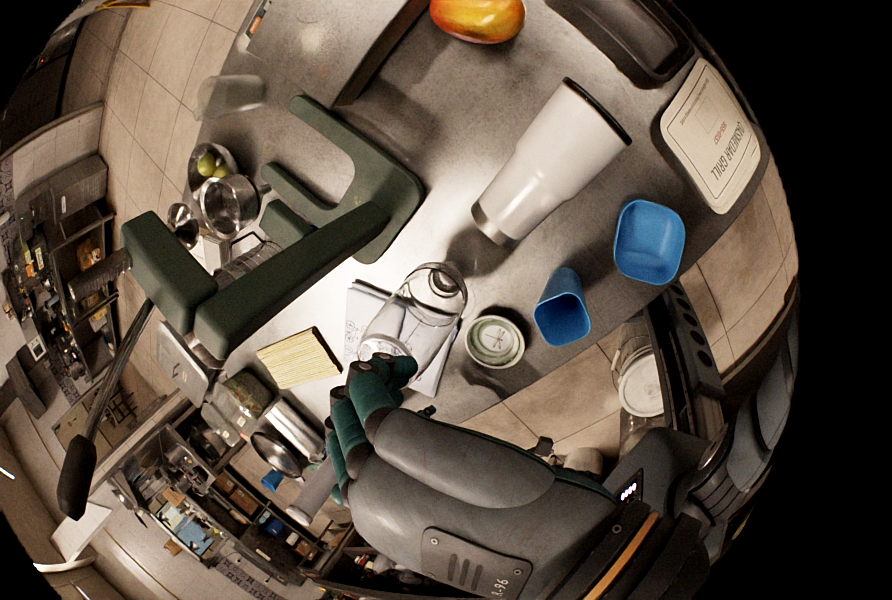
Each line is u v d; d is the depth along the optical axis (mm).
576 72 298
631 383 983
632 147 310
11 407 2810
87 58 1973
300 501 553
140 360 4551
